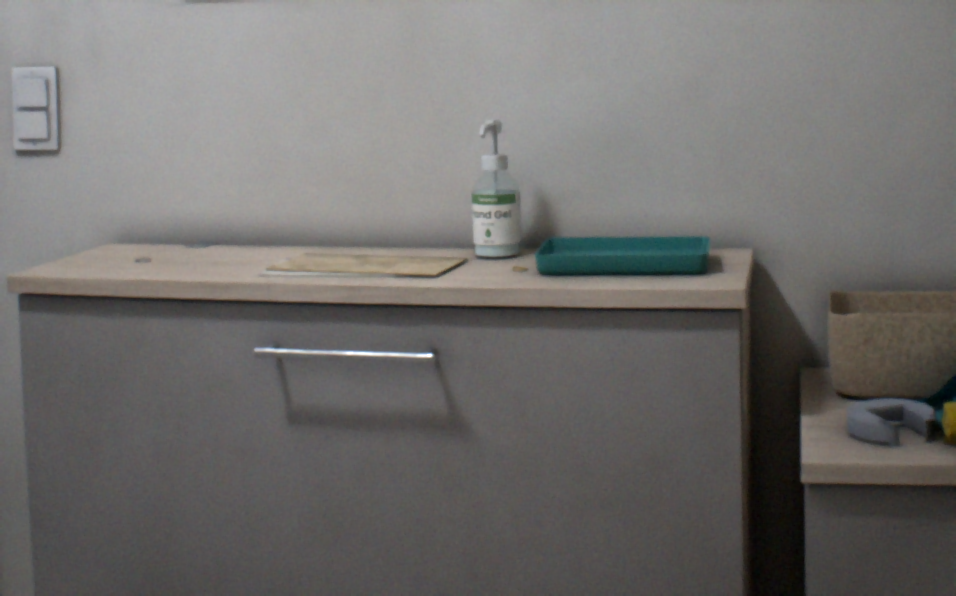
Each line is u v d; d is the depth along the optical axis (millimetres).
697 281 1440
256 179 1813
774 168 1650
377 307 1497
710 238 1667
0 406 1903
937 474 1235
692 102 1676
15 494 1896
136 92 1858
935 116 1605
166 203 1844
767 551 1642
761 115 1655
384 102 1772
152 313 1563
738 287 1397
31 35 1899
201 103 1834
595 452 1435
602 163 1701
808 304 1637
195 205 1834
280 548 1520
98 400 1578
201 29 1836
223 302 1541
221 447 1539
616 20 1700
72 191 1879
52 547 1591
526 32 1728
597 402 1436
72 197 1879
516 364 1458
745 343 1489
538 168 1721
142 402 1564
